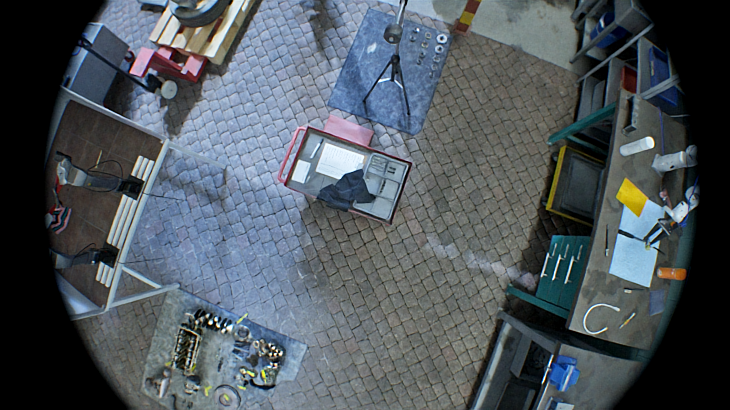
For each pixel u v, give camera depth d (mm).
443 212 2406
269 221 2388
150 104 2526
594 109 2305
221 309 2286
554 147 2479
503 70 2573
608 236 1486
